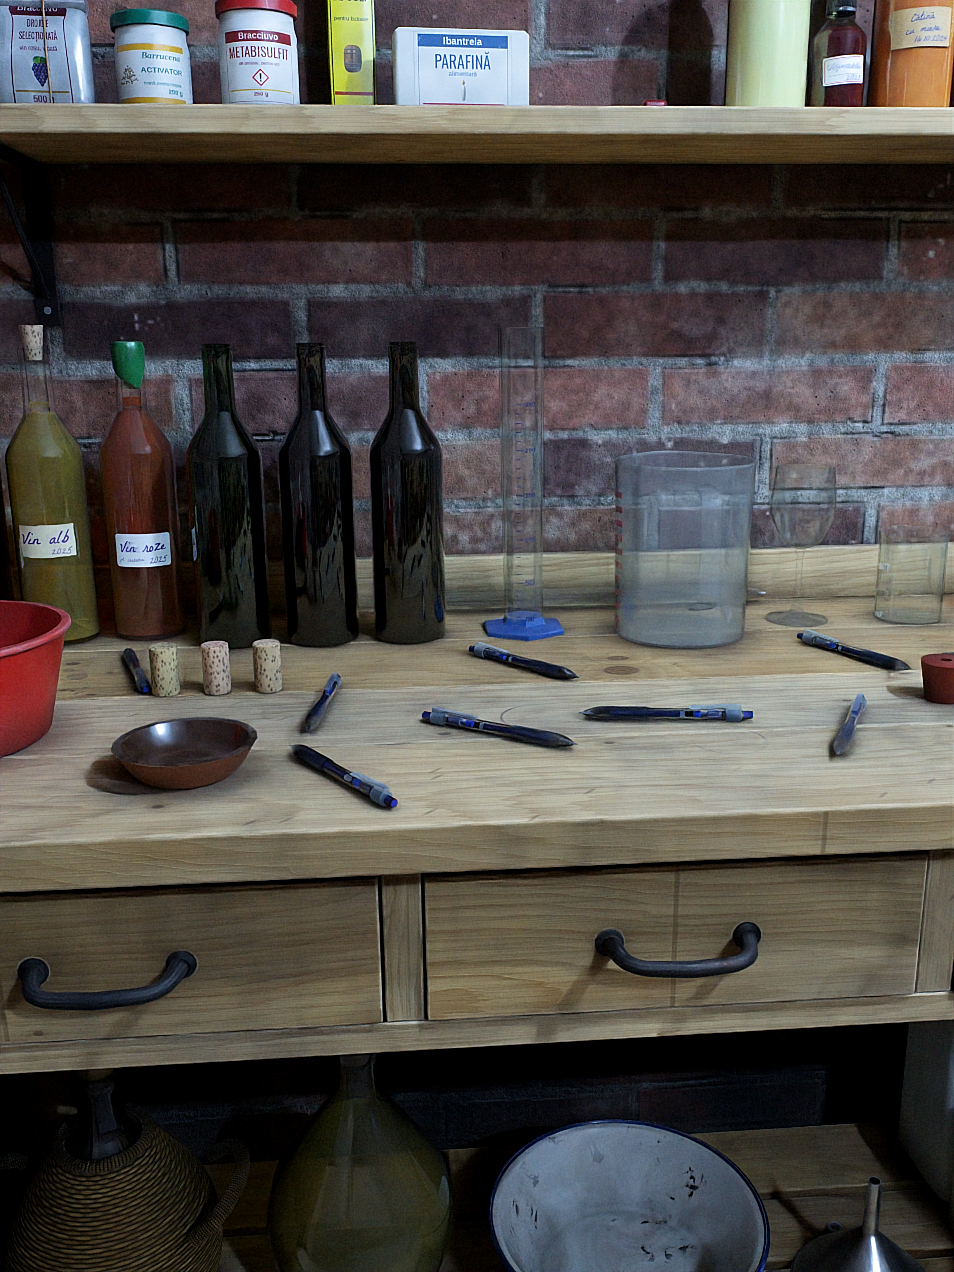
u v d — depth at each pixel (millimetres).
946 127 1043
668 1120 1538
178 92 1038
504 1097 1508
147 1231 1096
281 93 1049
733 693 1003
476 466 1290
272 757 866
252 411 1254
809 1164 1399
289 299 1228
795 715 946
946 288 1281
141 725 938
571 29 1181
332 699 998
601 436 1294
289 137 1021
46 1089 1368
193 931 790
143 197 1190
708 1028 848
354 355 1249
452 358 1259
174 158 1142
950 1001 859
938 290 1281
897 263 1271
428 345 1252
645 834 761
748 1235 1206
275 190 1199
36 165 1152
